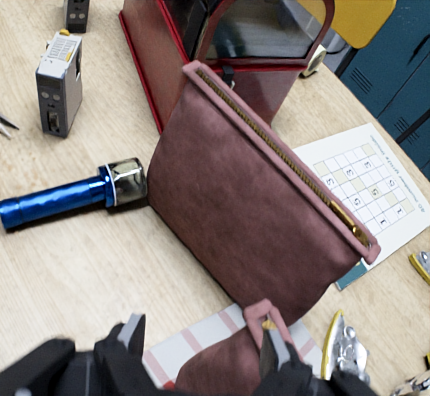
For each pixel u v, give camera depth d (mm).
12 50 517
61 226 419
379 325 484
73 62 426
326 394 142
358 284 505
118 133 504
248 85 480
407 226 582
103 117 509
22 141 454
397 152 673
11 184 423
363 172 608
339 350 445
